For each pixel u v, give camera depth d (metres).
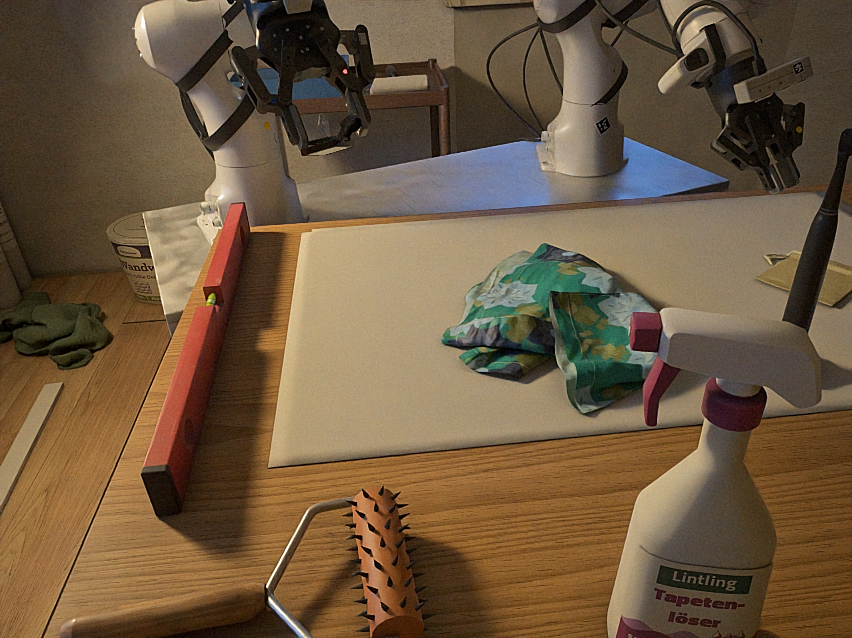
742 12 0.870
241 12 0.992
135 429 0.696
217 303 0.851
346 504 0.560
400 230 1.077
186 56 0.993
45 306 2.204
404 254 1.005
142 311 2.395
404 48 2.329
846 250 0.956
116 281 2.596
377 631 0.456
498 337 0.760
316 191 1.378
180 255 1.154
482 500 0.595
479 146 2.534
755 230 1.022
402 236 1.058
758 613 0.420
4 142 2.382
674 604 0.419
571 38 1.257
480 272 0.947
